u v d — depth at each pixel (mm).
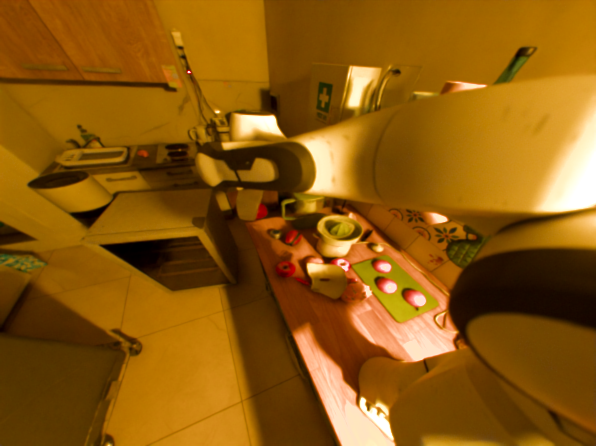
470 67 495
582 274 69
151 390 1038
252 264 1708
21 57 981
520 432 155
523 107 90
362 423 458
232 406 1009
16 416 596
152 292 1457
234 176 250
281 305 666
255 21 1362
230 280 1451
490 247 121
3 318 1214
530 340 73
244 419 975
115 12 973
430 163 117
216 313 1367
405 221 836
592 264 71
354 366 543
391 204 170
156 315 1333
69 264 1600
